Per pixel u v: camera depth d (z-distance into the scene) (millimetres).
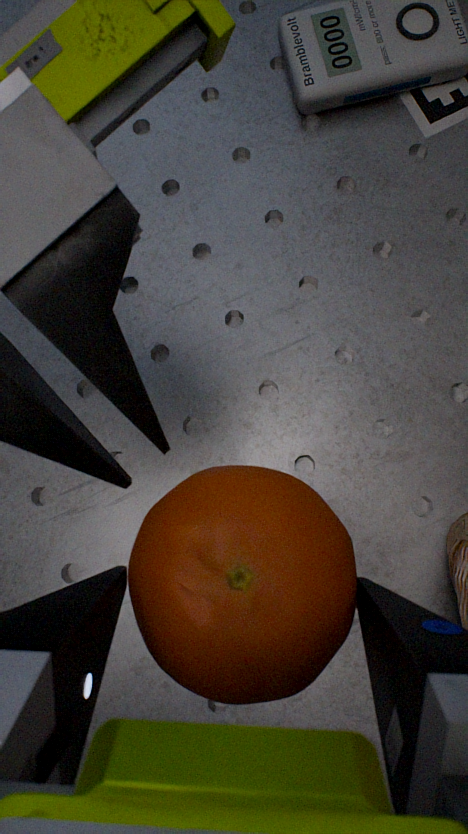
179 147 389
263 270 370
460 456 343
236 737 68
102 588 139
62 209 132
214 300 370
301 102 371
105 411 363
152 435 161
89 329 144
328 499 344
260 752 66
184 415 359
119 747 66
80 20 135
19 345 375
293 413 354
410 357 354
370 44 366
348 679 328
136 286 388
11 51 134
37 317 138
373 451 347
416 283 361
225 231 377
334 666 329
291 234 373
